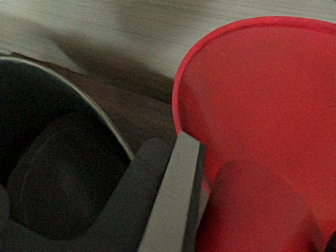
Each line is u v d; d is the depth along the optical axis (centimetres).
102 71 75.5
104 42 50.0
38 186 28.7
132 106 41.3
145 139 37.7
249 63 9.2
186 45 36.9
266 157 5.8
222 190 5.0
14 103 27.0
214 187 5.4
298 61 8.4
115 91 43.6
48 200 27.6
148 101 41.3
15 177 29.3
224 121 7.4
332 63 8.1
